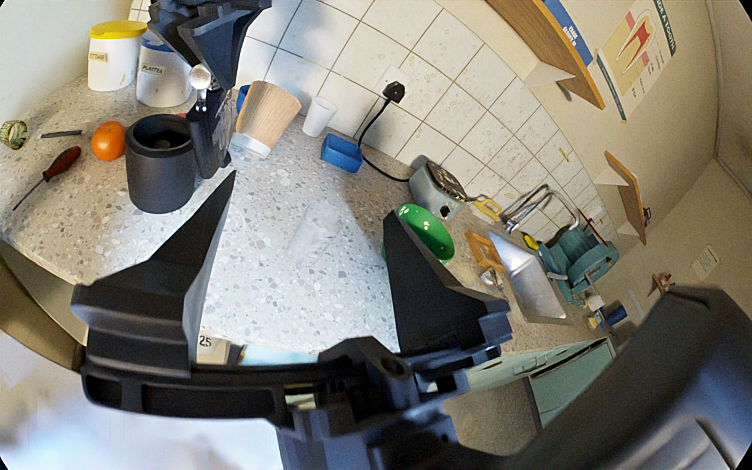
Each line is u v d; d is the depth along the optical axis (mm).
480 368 562
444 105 658
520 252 988
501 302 108
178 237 62
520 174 865
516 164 829
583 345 951
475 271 597
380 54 541
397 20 477
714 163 756
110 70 258
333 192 488
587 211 1075
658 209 1198
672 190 1046
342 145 599
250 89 355
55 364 99
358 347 72
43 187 138
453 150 773
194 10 104
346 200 494
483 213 880
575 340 729
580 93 505
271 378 63
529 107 661
